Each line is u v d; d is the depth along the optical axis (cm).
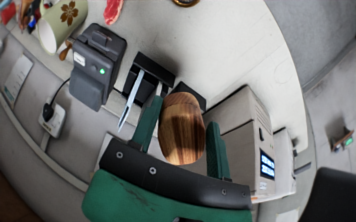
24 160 16.9
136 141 9.6
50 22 12.8
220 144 12.9
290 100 29.2
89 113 39.6
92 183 5.1
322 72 69.6
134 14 24.0
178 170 7.7
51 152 26.6
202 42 26.3
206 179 7.8
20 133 17.5
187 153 16.2
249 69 27.6
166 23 24.7
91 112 40.2
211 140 13.9
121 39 27.8
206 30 24.0
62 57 26.7
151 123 11.7
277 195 29.4
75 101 37.6
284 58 21.3
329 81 56.1
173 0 18.9
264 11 16.5
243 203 7.0
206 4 20.0
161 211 5.4
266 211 63.1
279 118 36.7
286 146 34.7
